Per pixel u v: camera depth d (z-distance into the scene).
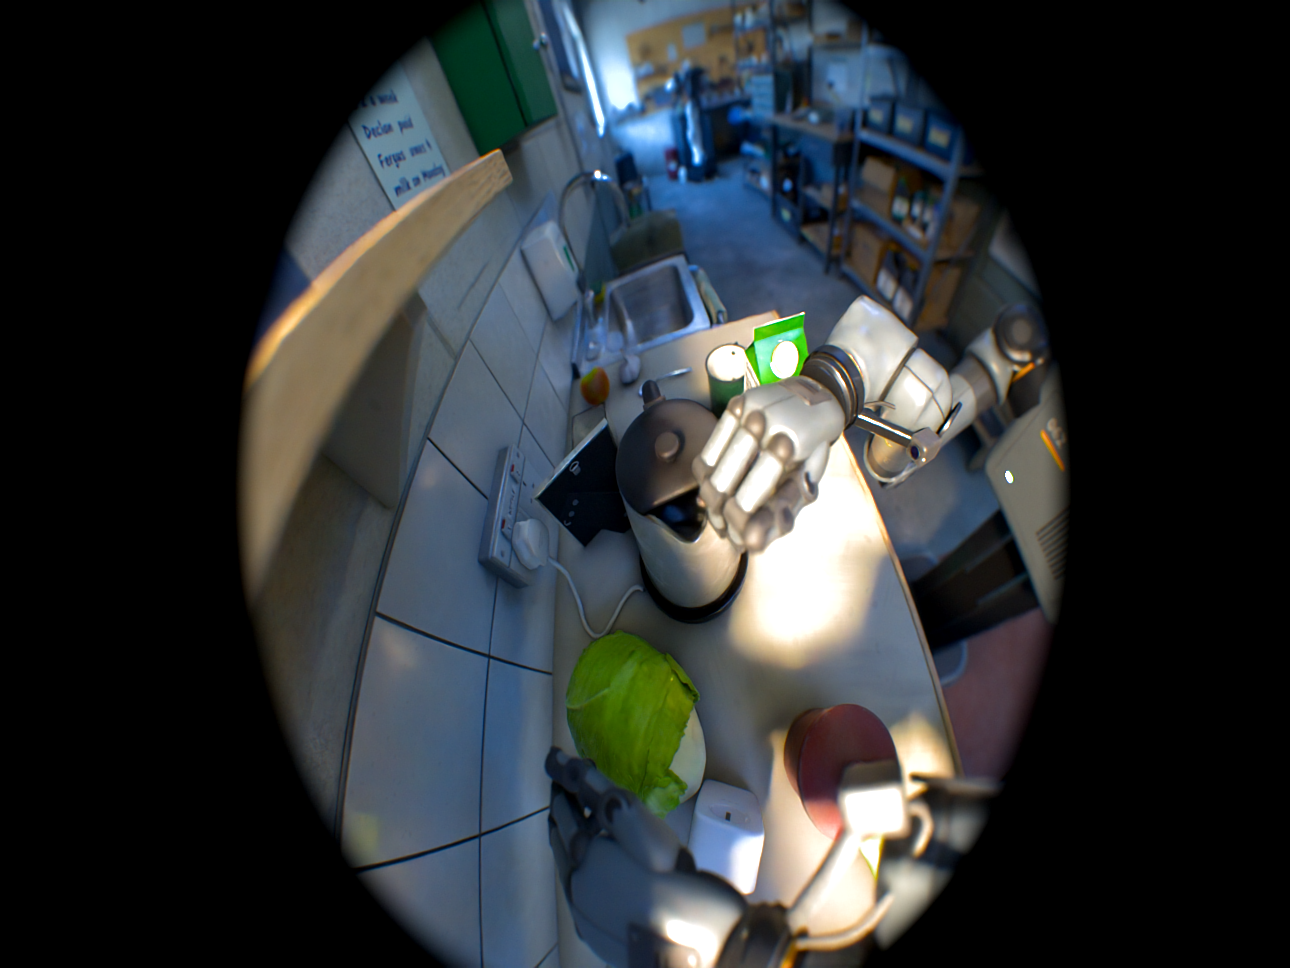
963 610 0.591
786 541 0.423
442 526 0.274
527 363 0.523
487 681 0.293
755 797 0.277
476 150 0.405
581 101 1.867
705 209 3.393
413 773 0.175
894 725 0.275
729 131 4.464
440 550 0.266
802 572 0.396
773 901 0.233
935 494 1.151
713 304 0.848
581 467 0.390
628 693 0.253
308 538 0.142
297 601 0.127
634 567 0.475
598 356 0.815
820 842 0.248
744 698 0.348
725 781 0.310
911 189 1.229
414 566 0.230
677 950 0.086
